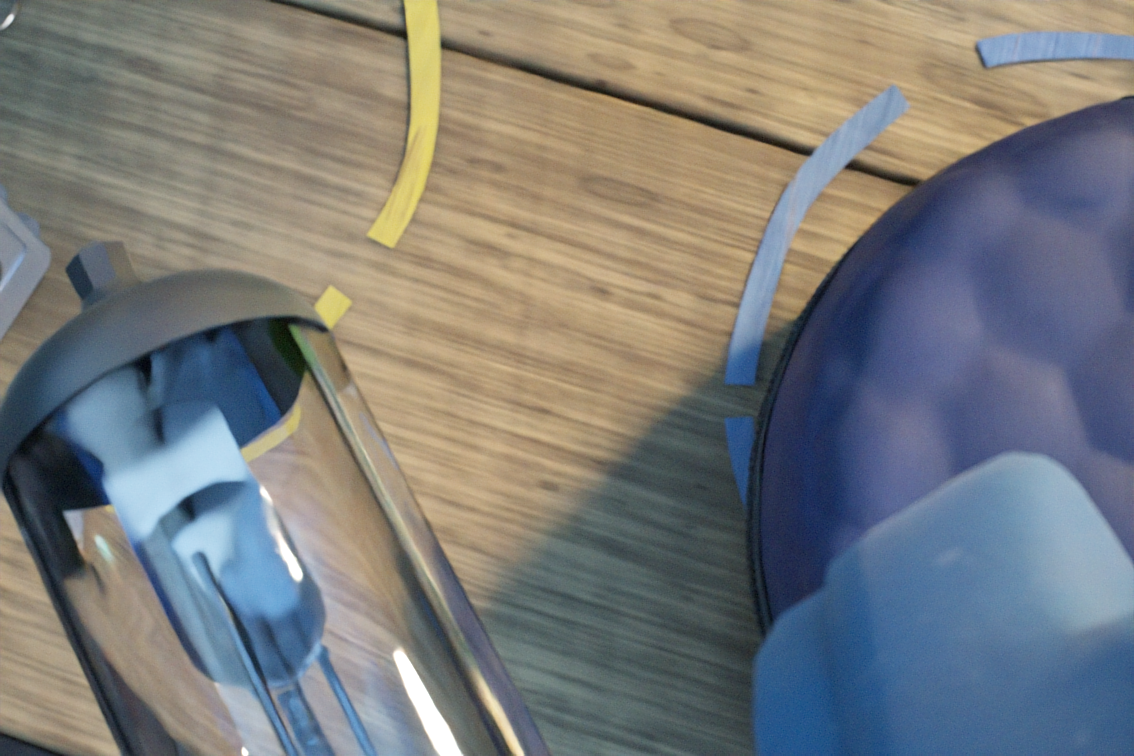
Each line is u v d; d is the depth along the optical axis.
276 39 0.448
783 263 0.436
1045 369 0.352
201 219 0.439
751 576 0.385
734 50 0.447
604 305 0.434
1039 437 0.347
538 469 0.427
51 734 0.415
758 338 0.432
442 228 0.438
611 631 0.420
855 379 0.353
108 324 0.081
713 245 0.437
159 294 0.082
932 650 0.051
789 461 0.362
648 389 0.431
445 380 0.431
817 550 0.349
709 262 0.436
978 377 0.351
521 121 0.443
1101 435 0.348
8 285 0.419
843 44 0.447
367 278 0.436
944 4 0.449
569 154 0.442
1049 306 0.352
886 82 0.445
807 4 0.449
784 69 0.446
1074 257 0.355
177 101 0.445
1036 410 0.348
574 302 0.435
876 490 0.345
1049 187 0.359
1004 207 0.358
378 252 0.437
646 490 0.426
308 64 0.446
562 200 0.439
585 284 0.435
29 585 0.422
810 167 0.440
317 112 0.444
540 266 0.436
